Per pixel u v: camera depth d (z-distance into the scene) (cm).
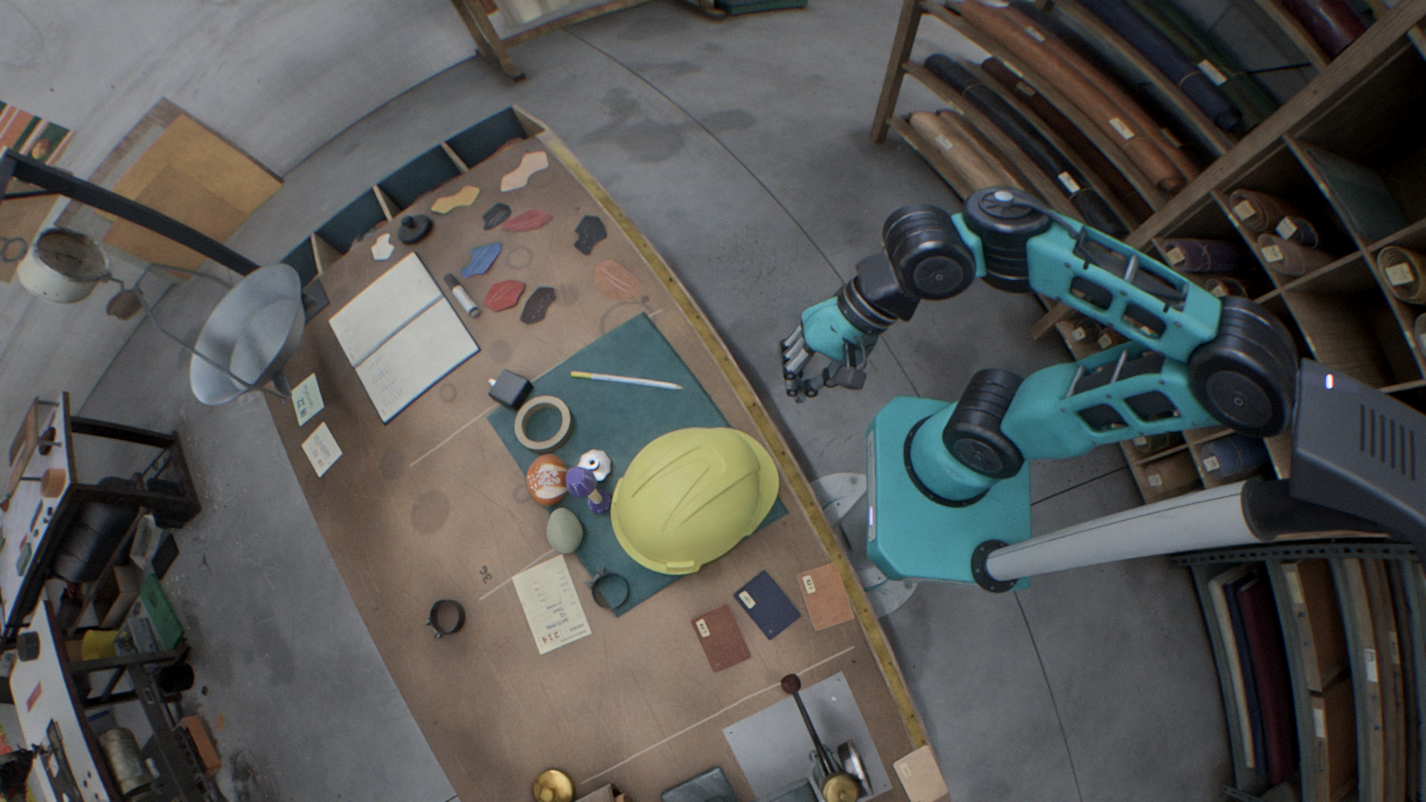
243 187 102.1
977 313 126.5
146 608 185.7
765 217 124.1
